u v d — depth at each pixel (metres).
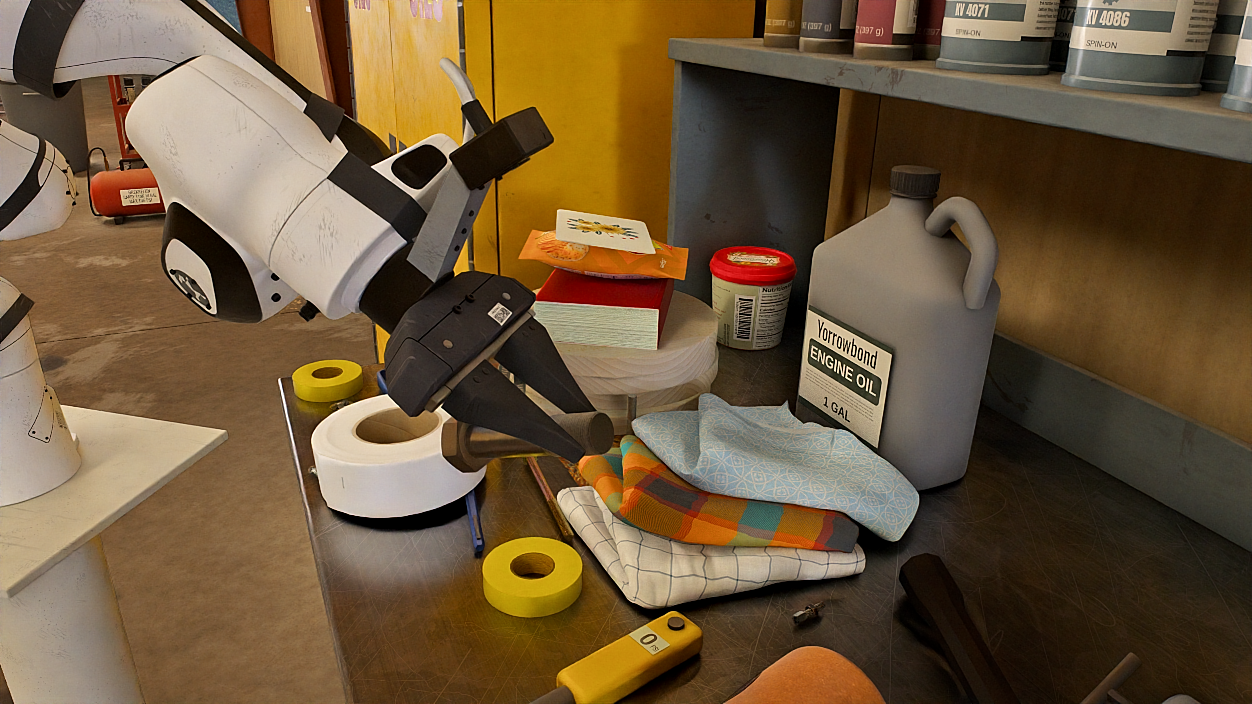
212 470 2.494
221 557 2.116
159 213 5.255
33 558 0.845
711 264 1.151
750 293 1.118
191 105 0.498
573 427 0.534
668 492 0.738
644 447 0.835
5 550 0.856
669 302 1.030
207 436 1.087
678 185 1.133
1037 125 0.940
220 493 2.383
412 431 0.860
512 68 1.218
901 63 0.767
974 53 0.698
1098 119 0.562
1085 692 0.593
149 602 1.952
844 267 0.834
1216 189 0.772
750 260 1.149
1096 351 0.913
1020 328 1.002
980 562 0.731
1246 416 0.776
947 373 0.782
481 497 0.811
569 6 1.219
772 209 1.208
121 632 1.100
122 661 1.097
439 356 0.490
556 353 0.571
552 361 0.562
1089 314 0.915
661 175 1.376
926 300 0.755
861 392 0.834
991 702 0.551
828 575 0.700
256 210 0.505
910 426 0.800
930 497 0.826
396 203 0.509
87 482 0.979
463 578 0.699
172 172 0.512
